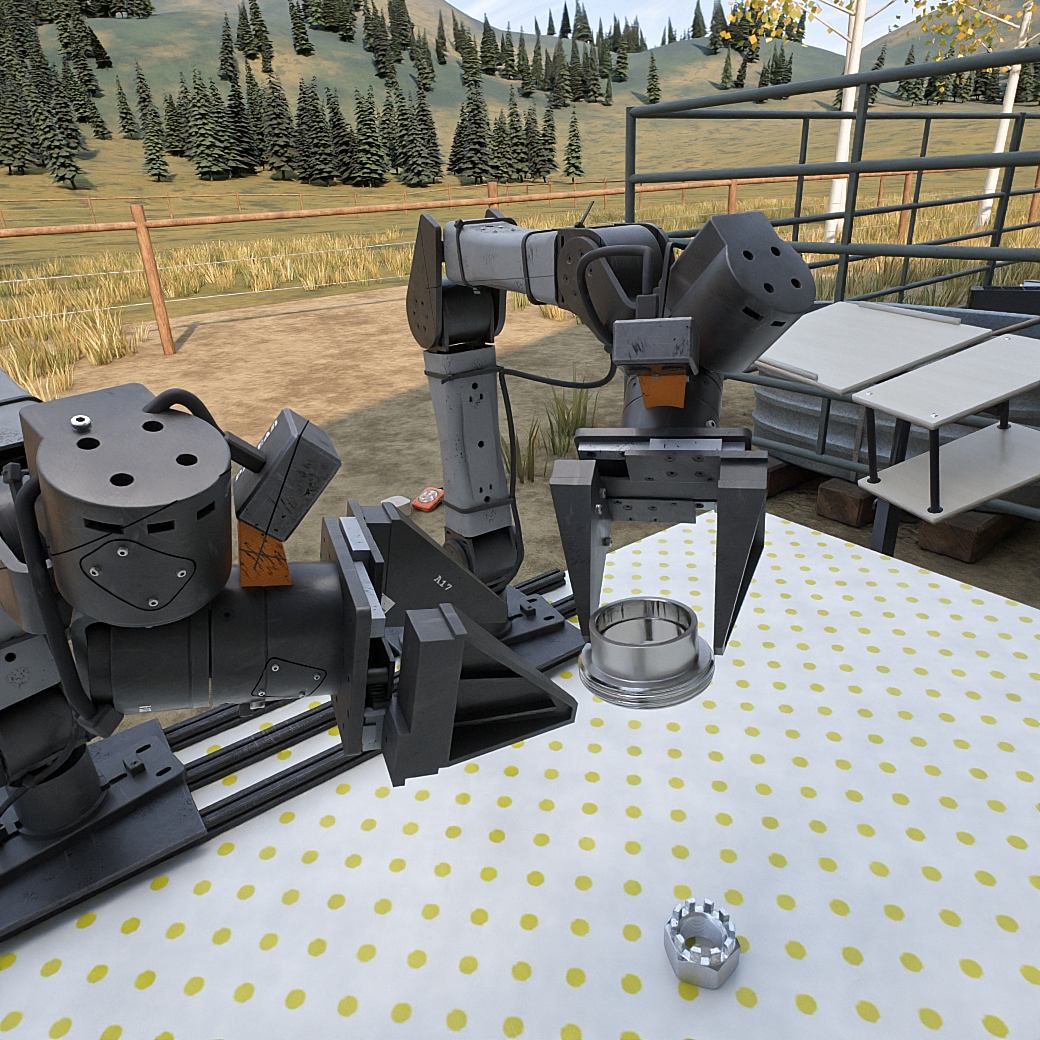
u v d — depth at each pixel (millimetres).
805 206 24843
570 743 741
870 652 852
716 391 461
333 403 4998
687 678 397
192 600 274
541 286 546
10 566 298
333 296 10249
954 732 726
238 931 571
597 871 603
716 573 404
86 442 255
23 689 558
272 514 293
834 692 791
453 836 643
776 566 1049
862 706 768
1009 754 696
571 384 712
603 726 762
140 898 602
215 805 663
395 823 660
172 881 616
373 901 588
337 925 571
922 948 529
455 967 535
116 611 262
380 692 319
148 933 573
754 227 420
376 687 323
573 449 3881
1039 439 1650
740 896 575
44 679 568
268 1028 503
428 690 293
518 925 562
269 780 688
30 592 304
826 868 594
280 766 734
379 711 314
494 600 430
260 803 678
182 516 247
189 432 270
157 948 561
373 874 612
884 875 585
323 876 612
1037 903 556
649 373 411
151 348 7292
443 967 535
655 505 462
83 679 295
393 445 4104
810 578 1013
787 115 3644
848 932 543
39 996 532
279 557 310
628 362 392
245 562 306
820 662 840
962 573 2510
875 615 922
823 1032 481
